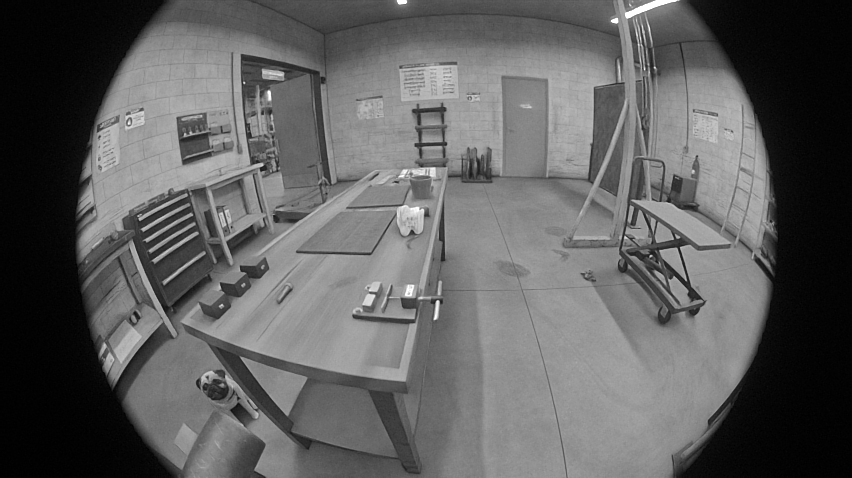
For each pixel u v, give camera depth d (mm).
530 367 1157
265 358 382
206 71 1826
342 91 4891
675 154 3598
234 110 2472
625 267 1742
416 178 1227
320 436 692
